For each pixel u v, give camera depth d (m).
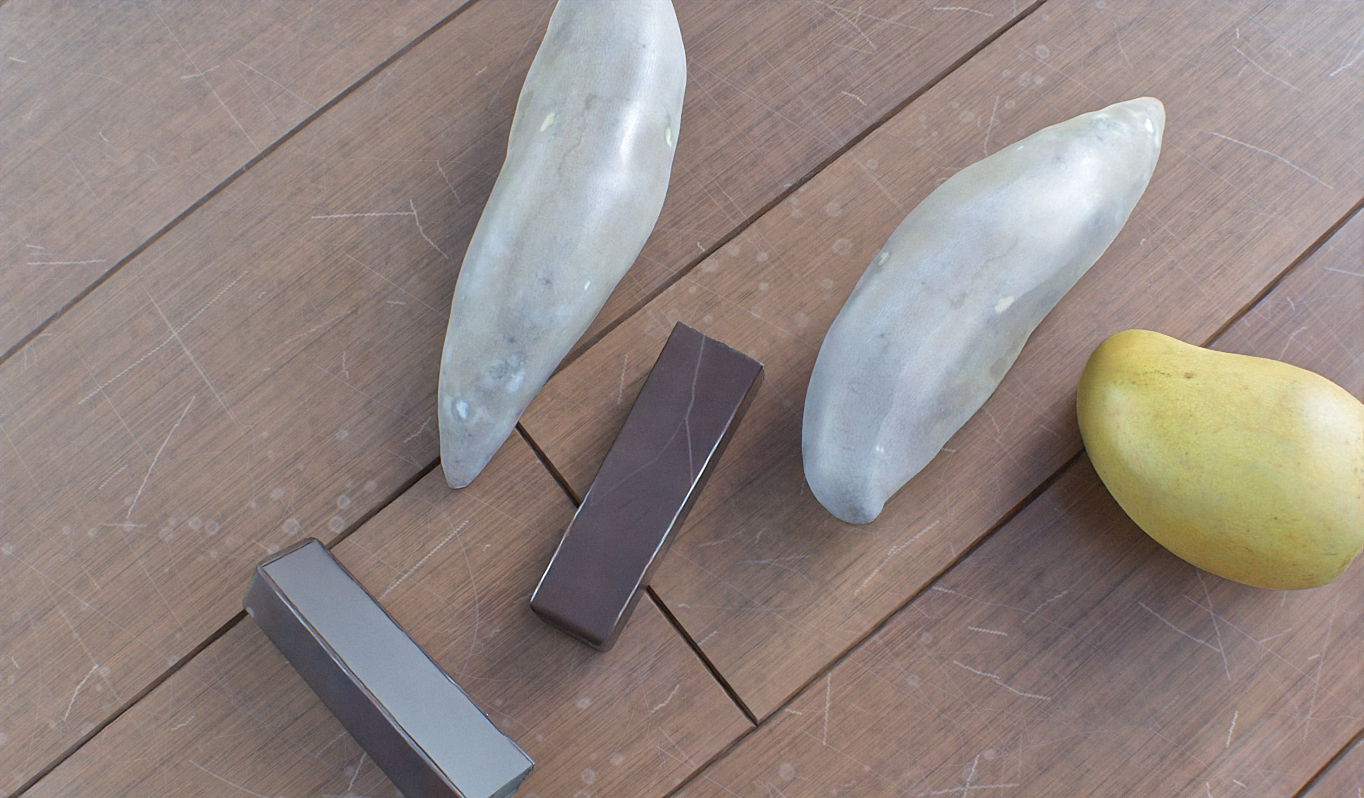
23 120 0.566
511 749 0.478
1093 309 0.529
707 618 0.505
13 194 0.558
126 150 0.560
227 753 0.498
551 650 0.504
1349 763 0.483
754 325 0.532
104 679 0.506
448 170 0.552
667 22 0.517
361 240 0.546
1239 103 0.549
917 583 0.506
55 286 0.547
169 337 0.539
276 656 0.507
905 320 0.473
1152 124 0.519
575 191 0.489
